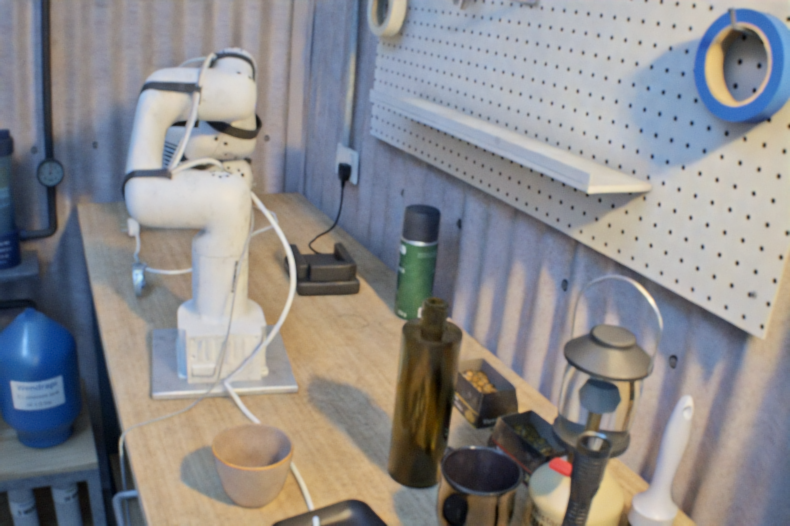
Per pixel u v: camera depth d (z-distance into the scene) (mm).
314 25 1872
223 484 794
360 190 1683
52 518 1882
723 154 746
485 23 1125
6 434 1673
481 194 1251
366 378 1111
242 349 1031
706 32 706
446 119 1068
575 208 977
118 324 1197
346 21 1678
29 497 1685
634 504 775
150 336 1169
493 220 1207
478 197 1255
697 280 795
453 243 1352
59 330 1613
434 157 1309
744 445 789
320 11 1851
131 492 918
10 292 1818
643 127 849
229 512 797
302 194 2032
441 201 1383
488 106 1141
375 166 1596
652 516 756
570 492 670
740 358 779
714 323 814
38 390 1555
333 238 1699
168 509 789
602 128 914
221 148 1239
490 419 1004
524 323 1177
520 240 1145
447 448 806
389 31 1360
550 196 1023
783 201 683
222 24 1814
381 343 1225
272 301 1343
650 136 840
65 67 1688
